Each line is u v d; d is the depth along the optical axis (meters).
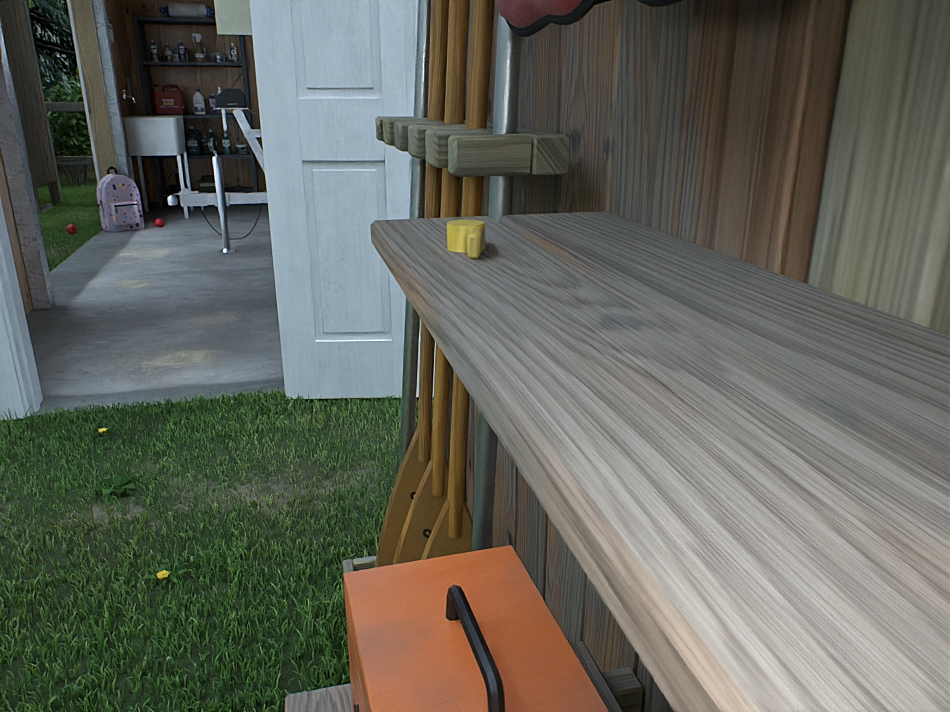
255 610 1.648
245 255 5.318
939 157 0.345
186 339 3.521
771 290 0.410
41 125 7.258
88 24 5.963
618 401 0.263
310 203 2.579
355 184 2.558
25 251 3.897
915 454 0.231
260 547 1.921
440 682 0.548
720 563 0.172
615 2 0.752
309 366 2.769
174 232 6.174
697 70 0.618
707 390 0.272
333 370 2.778
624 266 0.465
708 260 0.482
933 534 0.184
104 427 2.591
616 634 0.886
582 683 0.547
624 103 0.751
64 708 1.403
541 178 1.009
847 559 0.174
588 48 0.825
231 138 7.827
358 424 2.620
